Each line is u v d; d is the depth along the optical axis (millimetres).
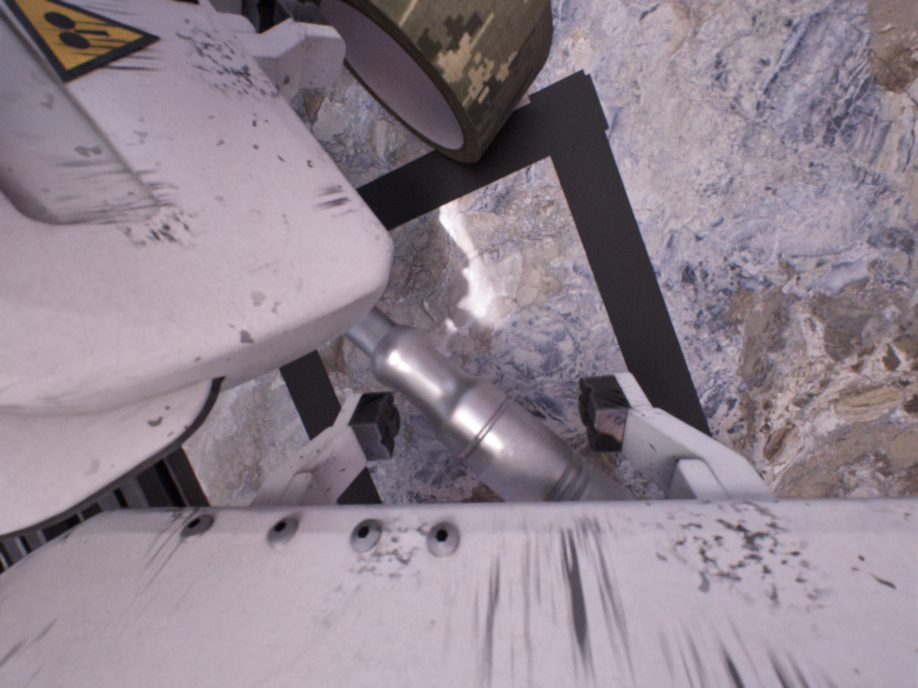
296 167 71
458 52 123
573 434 229
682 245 206
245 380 77
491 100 143
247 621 53
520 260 220
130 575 62
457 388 102
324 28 108
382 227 80
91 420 51
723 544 50
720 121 196
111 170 55
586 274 216
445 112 203
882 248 193
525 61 143
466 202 220
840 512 51
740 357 210
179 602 57
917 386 199
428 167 220
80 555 68
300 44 99
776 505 54
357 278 70
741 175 198
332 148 227
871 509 51
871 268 195
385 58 191
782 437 212
